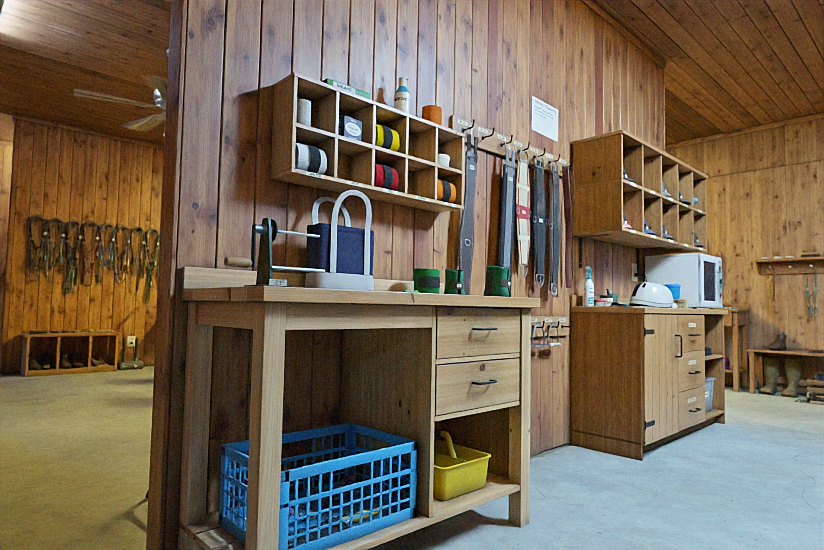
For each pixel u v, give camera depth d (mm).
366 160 2041
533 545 1847
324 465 1446
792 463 2924
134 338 6724
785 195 5660
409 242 2342
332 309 1437
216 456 1717
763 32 3924
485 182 2730
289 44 1947
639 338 2957
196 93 1703
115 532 1888
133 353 6717
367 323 1520
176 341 1639
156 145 6961
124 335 6651
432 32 2483
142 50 4387
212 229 1728
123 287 6657
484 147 2697
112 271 6577
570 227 3159
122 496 2239
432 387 1697
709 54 4281
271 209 1878
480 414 2199
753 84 4817
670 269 3825
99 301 6468
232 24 1795
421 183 2315
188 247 1672
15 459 2729
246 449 1657
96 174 6484
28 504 2132
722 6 3601
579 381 3210
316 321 1400
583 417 3179
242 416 1782
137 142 6801
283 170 1810
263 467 1273
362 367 1959
